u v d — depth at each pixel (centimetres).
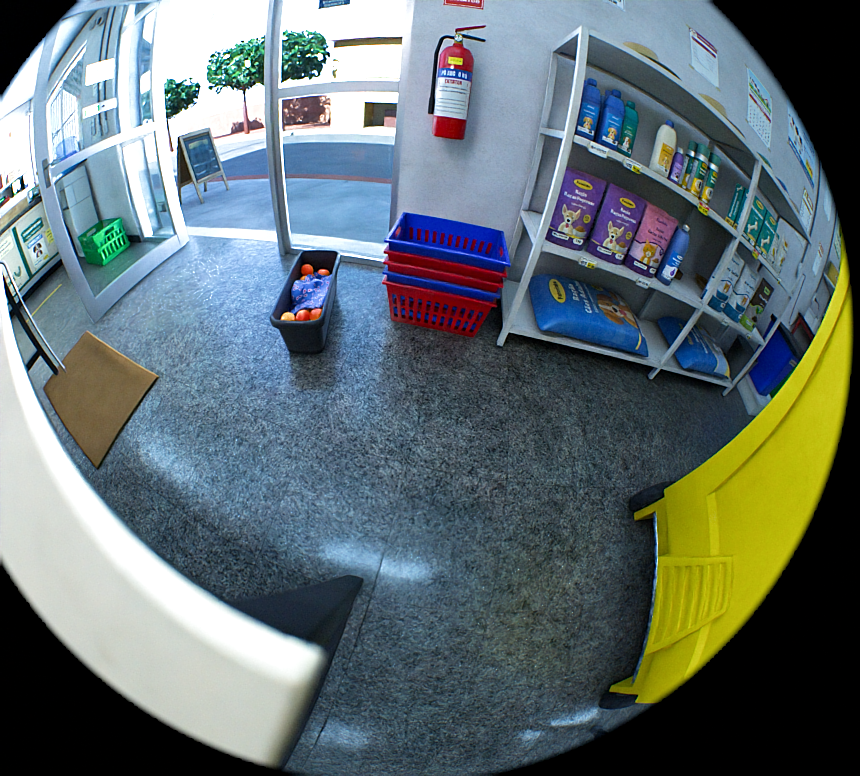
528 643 36.4
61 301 121.5
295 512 65.9
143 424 75.6
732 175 53.2
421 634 42.3
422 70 83.9
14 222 73.4
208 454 73.9
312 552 58.1
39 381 69.9
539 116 85.2
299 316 103.3
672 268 72.9
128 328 109.6
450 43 72.6
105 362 90.8
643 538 53.4
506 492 73.3
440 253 97.1
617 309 104.5
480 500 71.8
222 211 228.0
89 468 54.9
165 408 82.6
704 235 83.4
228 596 43.1
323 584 23.1
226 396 90.9
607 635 30.2
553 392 101.8
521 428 90.0
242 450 77.3
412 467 79.3
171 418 80.3
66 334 98.9
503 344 120.0
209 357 102.9
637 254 77.1
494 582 53.0
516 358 114.3
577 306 103.8
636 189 88.8
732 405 89.5
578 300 106.2
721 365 86.1
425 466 79.7
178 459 70.1
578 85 47.3
